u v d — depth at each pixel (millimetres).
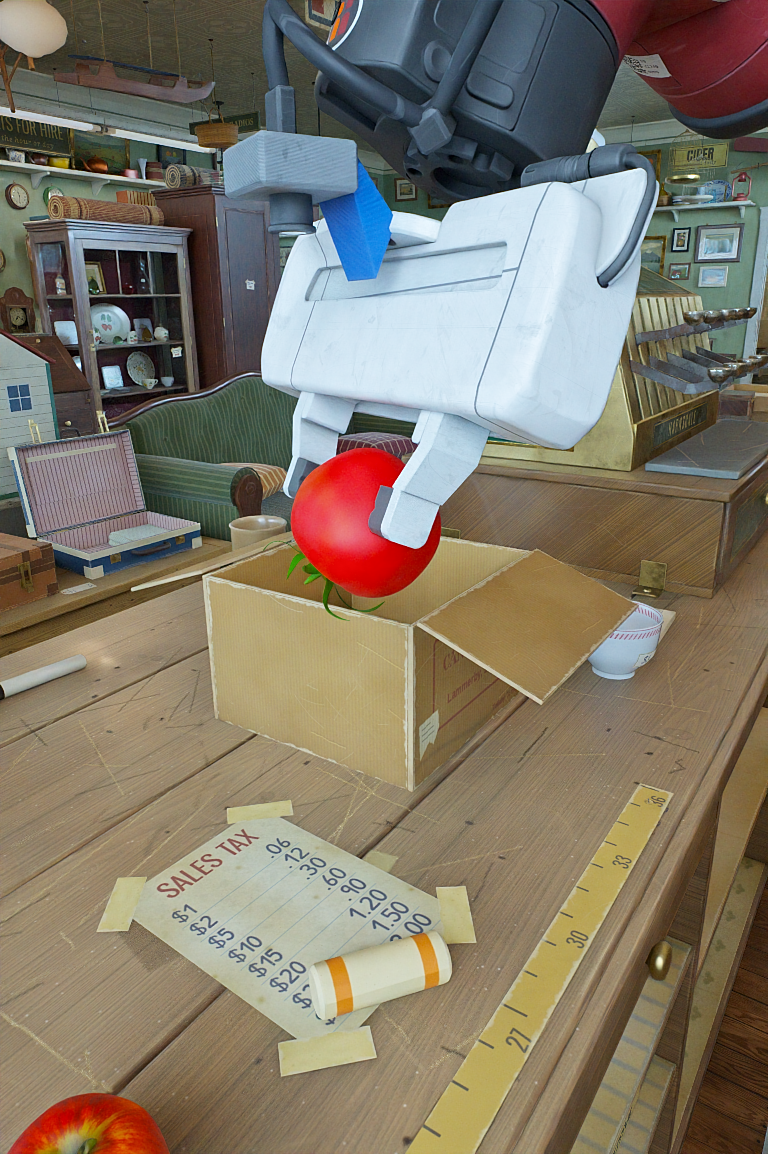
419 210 10976
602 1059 565
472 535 1098
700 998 1379
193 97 5226
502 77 270
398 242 298
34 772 611
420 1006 405
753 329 9082
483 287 257
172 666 786
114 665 789
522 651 542
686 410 1167
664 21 314
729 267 9063
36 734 665
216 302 5452
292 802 570
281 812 558
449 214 280
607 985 422
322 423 356
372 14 261
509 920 460
